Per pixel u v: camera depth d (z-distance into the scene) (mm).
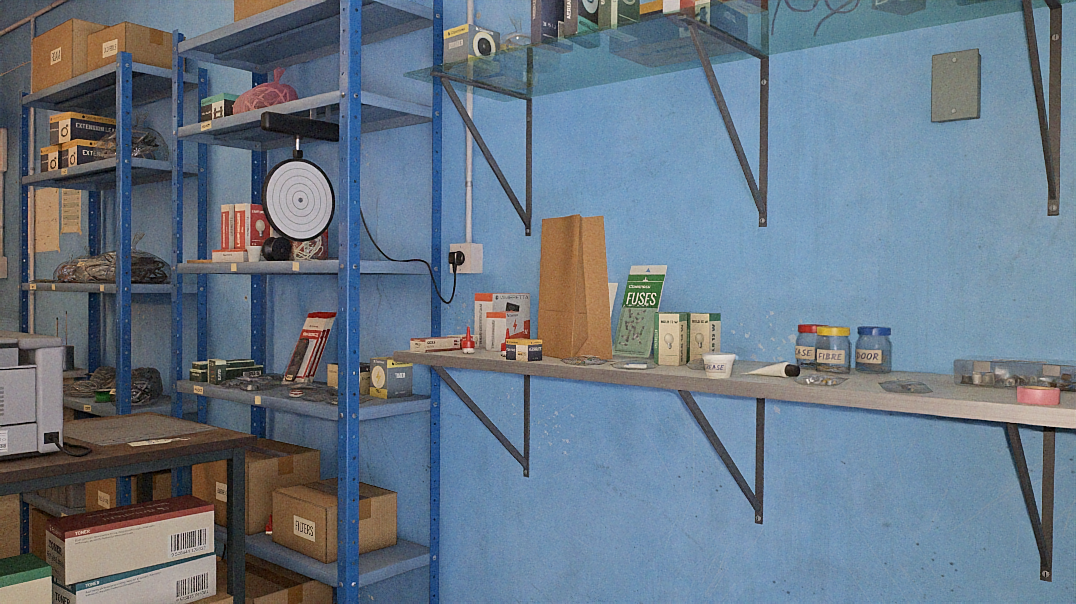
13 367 1728
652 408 1798
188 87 3016
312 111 2052
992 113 1374
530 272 2015
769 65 1622
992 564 1378
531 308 2014
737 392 1288
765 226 1625
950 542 1419
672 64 1761
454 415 2185
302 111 2220
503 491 2076
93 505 2974
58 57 3063
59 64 3062
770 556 1628
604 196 1875
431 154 2234
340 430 1975
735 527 1675
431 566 2172
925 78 1440
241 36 2396
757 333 1642
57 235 3845
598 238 1639
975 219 1391
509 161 2056
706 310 1714
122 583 1866
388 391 2147
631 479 1833
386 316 2356
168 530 1939
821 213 1559
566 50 1626
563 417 1953
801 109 1582
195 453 1936
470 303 2145
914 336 1455
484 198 2111
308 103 2052
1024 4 1128
